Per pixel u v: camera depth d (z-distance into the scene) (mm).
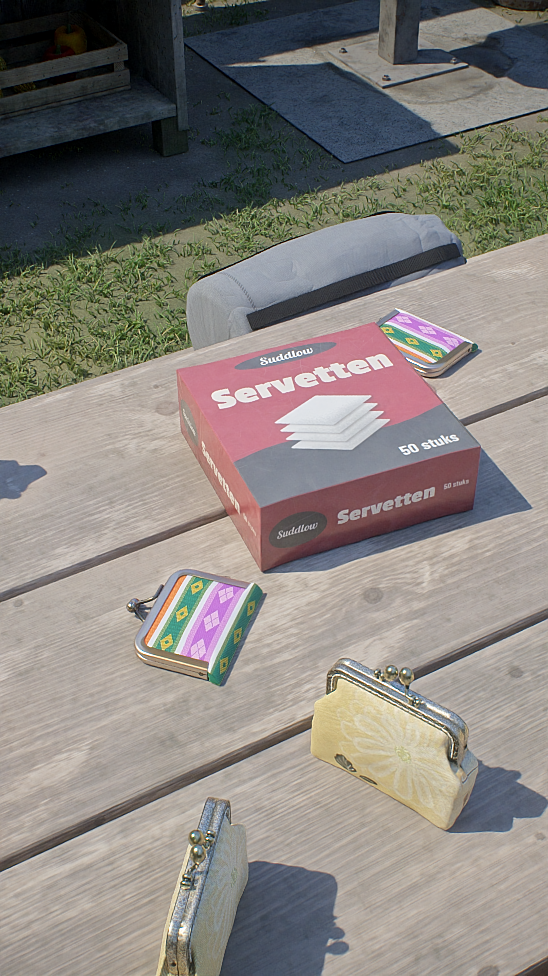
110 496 907
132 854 681
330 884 666
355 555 859
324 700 693
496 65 3371
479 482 917
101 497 906
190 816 699
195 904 570
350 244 1462
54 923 650
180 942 560
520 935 643
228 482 858
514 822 694
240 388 905
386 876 669
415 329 1046
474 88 3259
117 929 647
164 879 669
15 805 706
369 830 691
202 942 575
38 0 3148
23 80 2818
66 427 970
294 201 2799
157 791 718
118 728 747
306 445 855
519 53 3436
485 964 631
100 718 753
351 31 3569
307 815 699
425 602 825
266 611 820
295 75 3334
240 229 2696
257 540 831
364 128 3081
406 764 672
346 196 2812
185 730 746
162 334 2387
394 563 853
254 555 849
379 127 3085
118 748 736
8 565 854
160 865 676
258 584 839
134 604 810
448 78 3310
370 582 839
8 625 812
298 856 679
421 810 693
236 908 643
